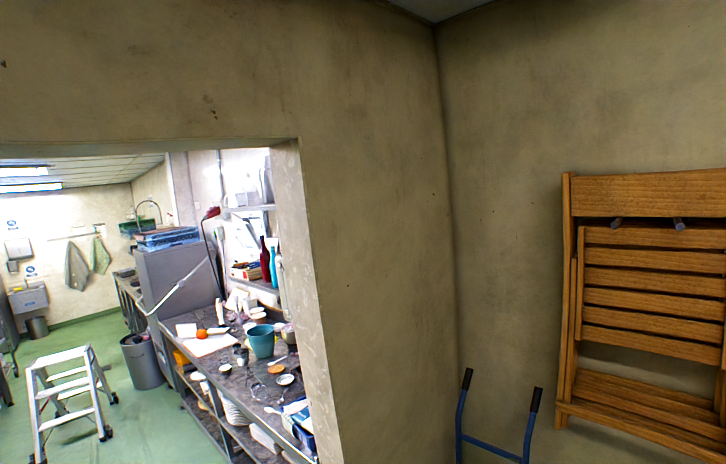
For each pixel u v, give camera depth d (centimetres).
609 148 96.9
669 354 82.3
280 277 111.1
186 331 243.3
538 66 106.5
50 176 389.3
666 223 87.1
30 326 496.7
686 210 74.3
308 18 86.3
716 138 79.0
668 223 86.8
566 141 105.6
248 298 286.1
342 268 99.5
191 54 65.3
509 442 140.9
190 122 66.5
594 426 113.7
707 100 78.9
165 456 237.7
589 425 115.0
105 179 518.1
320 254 93.4
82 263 562.9
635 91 88.9
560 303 116.8
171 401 311.8
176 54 63.1
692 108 81.0
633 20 85.7
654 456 101.5
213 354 214.0
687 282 77.2
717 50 76.3
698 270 75.3
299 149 86.9
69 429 275.6
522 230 122.6
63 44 50.0
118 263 616.1
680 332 79.8
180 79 64.2
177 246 295.8
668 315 85.7
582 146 102.4
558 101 104.7
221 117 71.4
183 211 354.7
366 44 102.9
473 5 113.1
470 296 143.5
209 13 67.1
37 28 47.9
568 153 106.0
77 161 317.1
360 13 100.3
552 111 106.7
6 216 493.0
